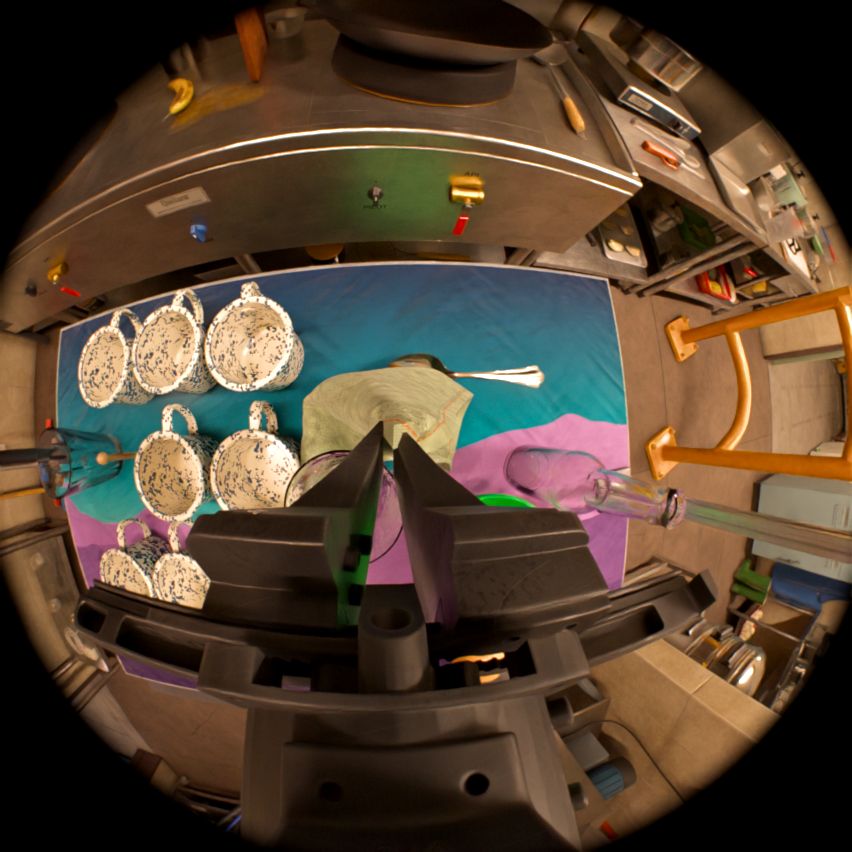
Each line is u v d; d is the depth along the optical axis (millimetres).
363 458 94
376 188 459
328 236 607
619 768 487
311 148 343
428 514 68
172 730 905
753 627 1530
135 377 246
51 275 313
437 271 360
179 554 235
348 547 65
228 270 810
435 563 65
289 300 329
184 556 236
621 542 413
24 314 375
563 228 618
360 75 322
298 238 591
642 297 1370
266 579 51
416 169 428
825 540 103
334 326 339
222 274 823
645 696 593
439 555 61
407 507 94
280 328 326
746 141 360
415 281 356
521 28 287
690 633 812
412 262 355
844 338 486
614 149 432
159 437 233
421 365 348
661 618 57
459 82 330
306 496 73
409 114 371
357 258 942
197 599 274
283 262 898
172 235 439
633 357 1375
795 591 1224
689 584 62
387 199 506
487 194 506
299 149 338
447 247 997
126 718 825
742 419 1074
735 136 370
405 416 118
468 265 368
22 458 166
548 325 387
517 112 408
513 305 378
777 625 1320
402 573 354
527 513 54
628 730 592
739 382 1120
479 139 360
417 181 461
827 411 2315
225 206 419
